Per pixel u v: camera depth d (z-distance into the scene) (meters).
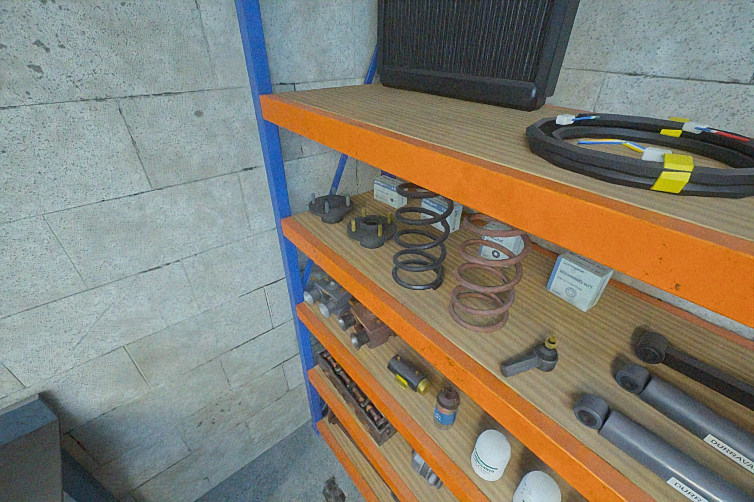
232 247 1.102
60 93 0.695
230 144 0.956
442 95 0.860
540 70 0.664
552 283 0.765
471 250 0.917
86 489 1.032
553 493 0.672
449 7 0.763
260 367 1.433
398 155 0.531
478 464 0.770
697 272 0.291
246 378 1.409
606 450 0.483
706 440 0.480
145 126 0.812
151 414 1.183
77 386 0.978
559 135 0.491
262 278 1.235
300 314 1.254
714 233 0.291
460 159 0.447
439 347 0.637
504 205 0.415
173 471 1.372
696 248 0.286
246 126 0.962
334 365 1.403
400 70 0.925
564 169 0.418
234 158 0.980
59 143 0.728
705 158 0.463
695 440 0.497
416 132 0.558
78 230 0.816
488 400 0.576
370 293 0.768
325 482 1.608
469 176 0.440
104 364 1.001
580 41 0.721
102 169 0.795
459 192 0.463
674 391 0.514
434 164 0.480
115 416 1.097
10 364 0.847
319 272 1.409
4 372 0.847
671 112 0.649
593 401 0.502
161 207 0.912
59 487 0.797
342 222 1.039
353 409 1.324
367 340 1.037
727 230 0.293
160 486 1.362
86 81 0.712
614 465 0.466
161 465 1.317
